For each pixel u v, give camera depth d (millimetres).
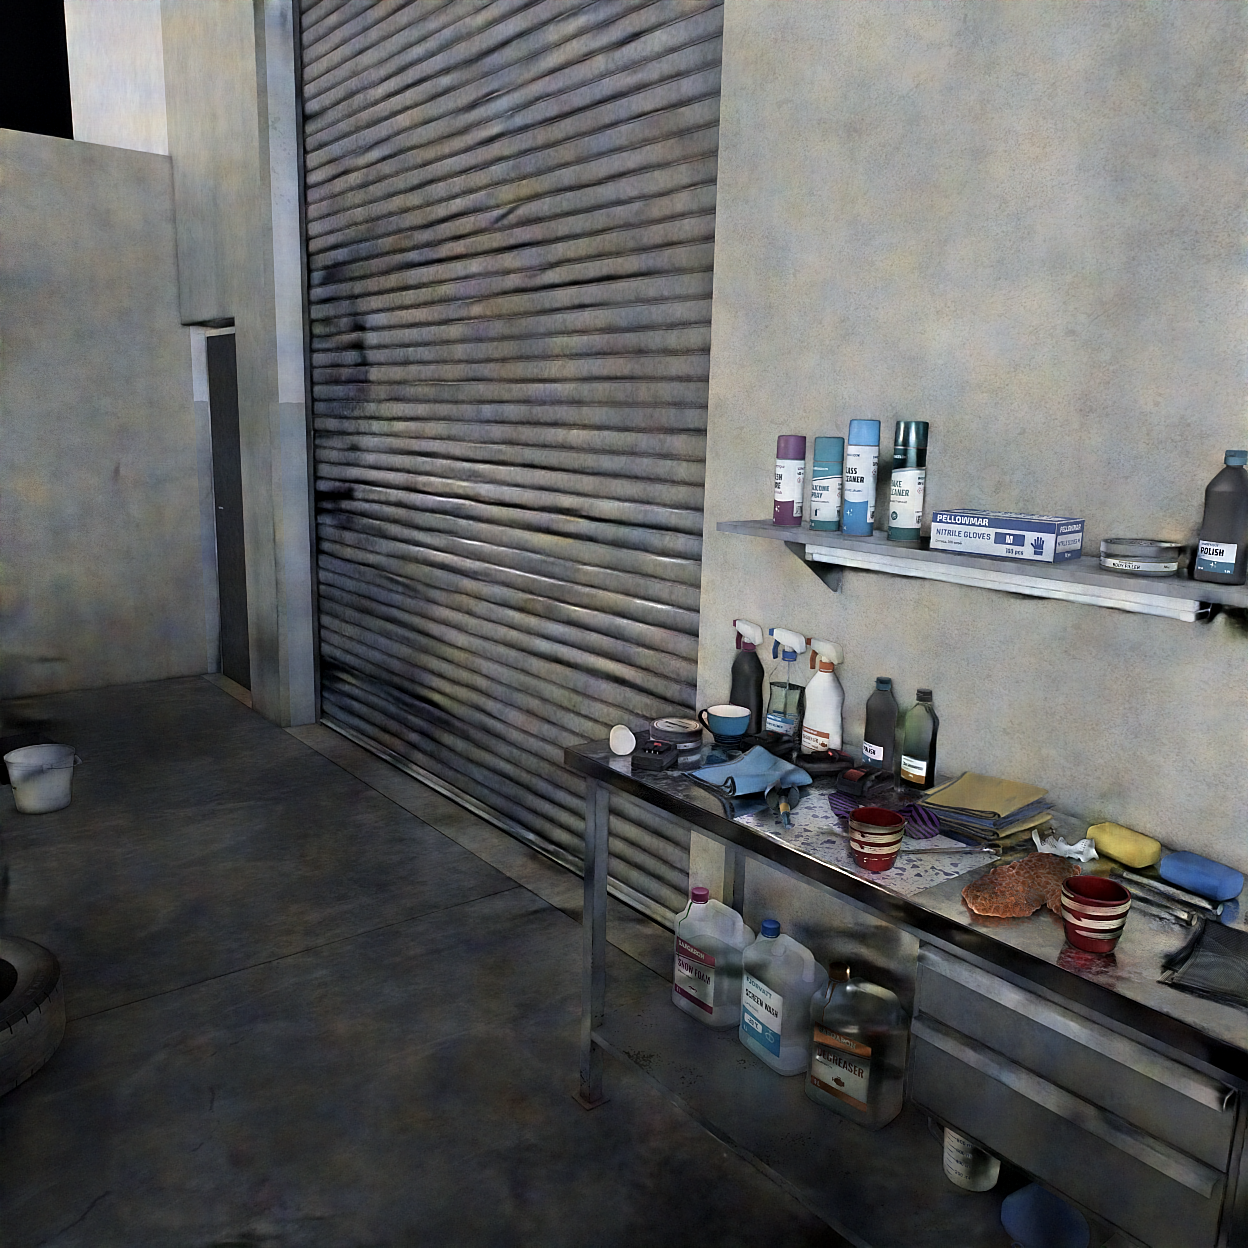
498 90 3652
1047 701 2050
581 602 3560
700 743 2382
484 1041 2758
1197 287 1761
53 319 5611
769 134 2455
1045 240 1959
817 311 2397
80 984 2976
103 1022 2797
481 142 3767
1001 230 2026
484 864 3836
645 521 3252
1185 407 1796
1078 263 1915
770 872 2701
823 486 2250
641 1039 2441
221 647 6407
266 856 3854
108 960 3108
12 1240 2064
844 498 2202
